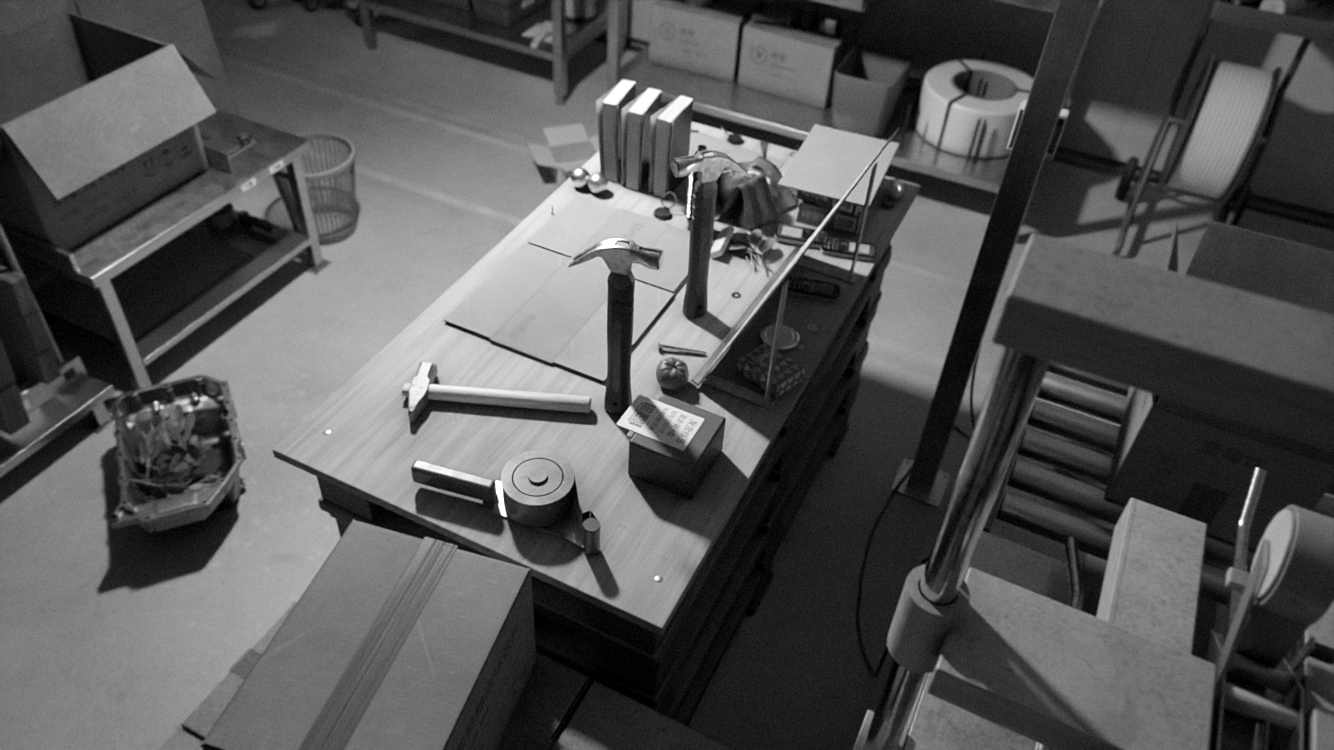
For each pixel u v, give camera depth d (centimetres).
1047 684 106.0
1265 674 111.6
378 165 356.2
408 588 130.0
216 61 319.8
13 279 228.9
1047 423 186.5
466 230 329.3
